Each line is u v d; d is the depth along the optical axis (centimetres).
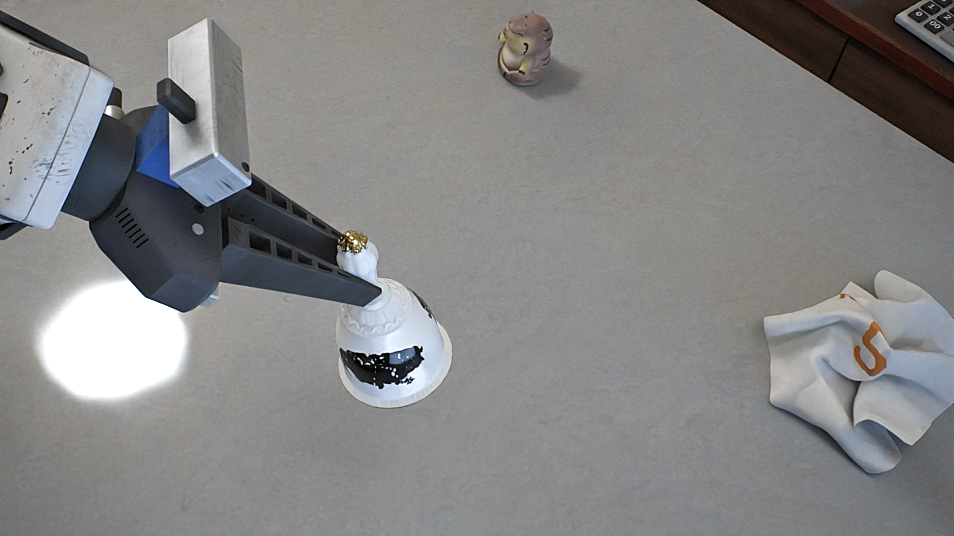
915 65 114.5
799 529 82.9
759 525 83.0
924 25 114.8
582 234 100.4
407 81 112.3
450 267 97.5
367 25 117.6
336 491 83.6
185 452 85.2
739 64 115.7
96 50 113.6
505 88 112.2
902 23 116.0
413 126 108.3
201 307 93.8
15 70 36.2
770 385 90.9
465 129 108.3
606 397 89.6
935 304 88.3
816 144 108.6
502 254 98.6
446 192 103.0
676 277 97.6
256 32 116.2
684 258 99.0
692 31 118.8
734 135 109.0
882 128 110.4
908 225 102.4
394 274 96.8
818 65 126.6
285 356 91.0
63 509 81.9
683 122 109.9
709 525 82.9
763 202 103.6
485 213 101.5
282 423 87.1
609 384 90.4
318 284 51.9
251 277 49.2
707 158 106.9
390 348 57.4
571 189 103.8
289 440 86.2
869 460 84.7
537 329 93.6
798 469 86.1
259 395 88.6
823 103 112.4
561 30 118.1
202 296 44.5
